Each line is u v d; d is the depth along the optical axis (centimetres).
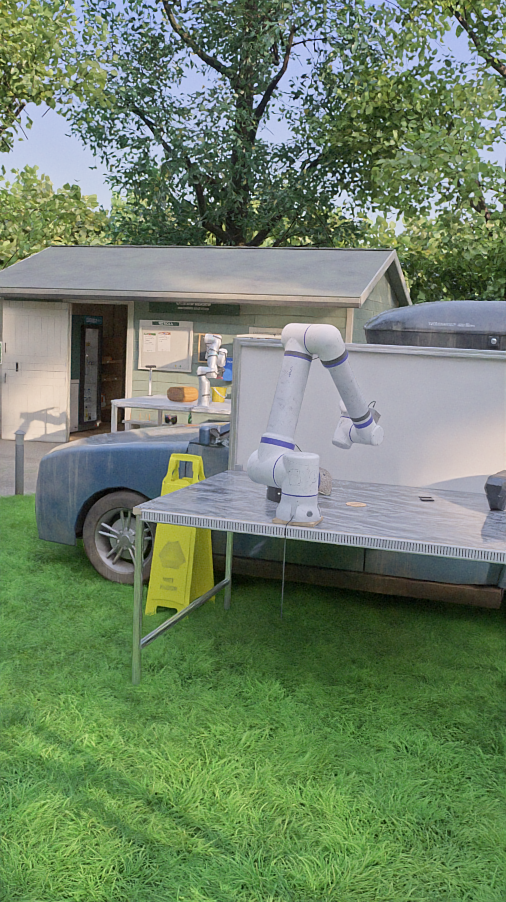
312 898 259.7
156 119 1991.3
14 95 1554.4
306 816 301.8
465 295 1694.7
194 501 417.4
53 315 1218.6
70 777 317.7
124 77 2070.0
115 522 573.2
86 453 564.7
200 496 430.6
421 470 484.2
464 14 1714.0
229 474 500.7
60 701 380.3
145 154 1830.5
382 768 334.2
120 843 281.6
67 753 336.0
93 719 362.6
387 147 1680.1
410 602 553.7
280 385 391.6
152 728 361.0
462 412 473.7
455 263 1619.5
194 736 357.9
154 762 334.1
